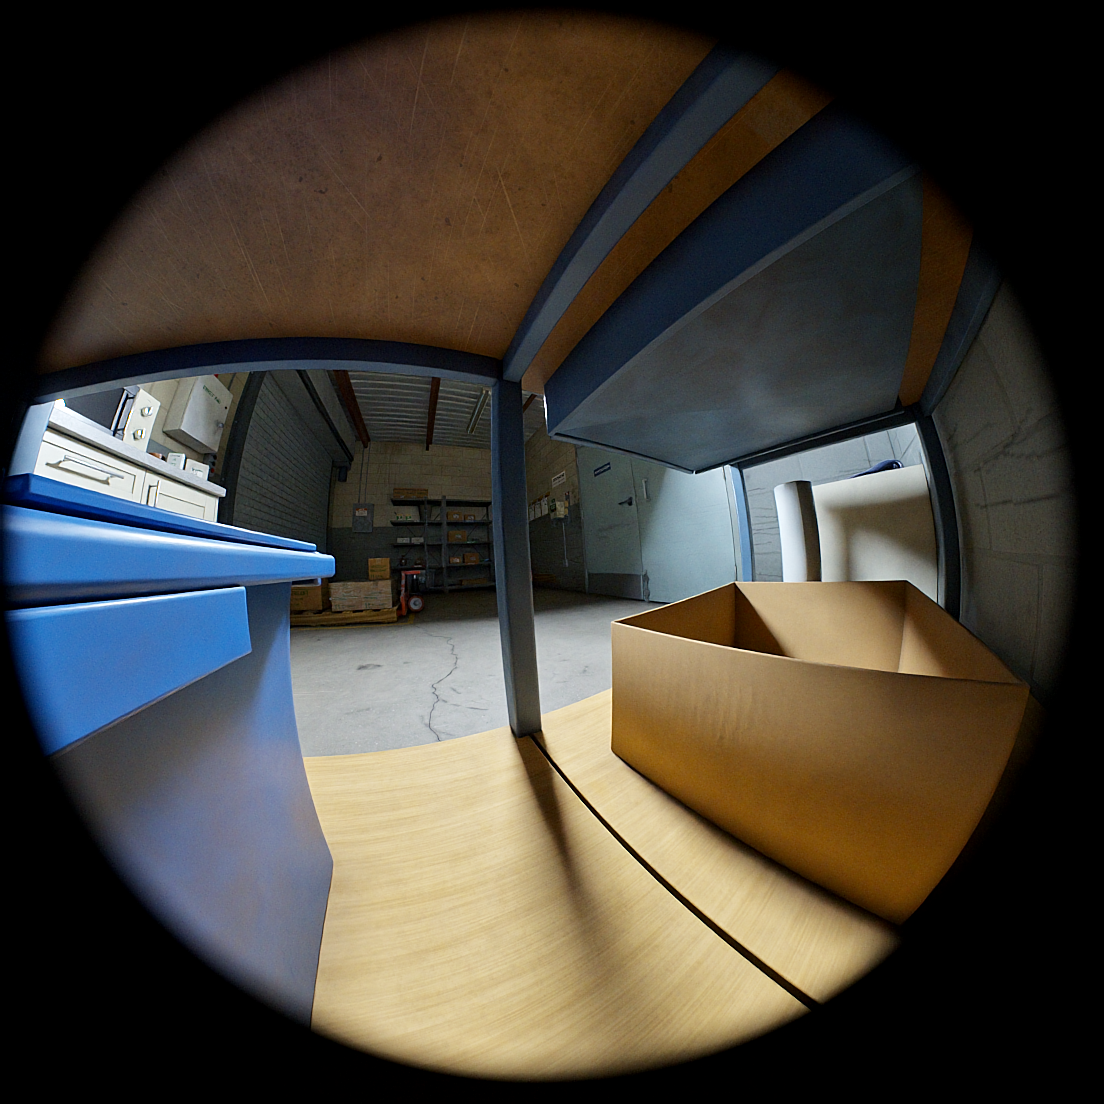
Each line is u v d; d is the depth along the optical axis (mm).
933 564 316
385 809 167
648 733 226
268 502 1642
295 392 1651
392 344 285
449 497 4563
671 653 212
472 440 4521
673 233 147
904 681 52
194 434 664
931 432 218
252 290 120
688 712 186
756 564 1356
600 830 157
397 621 1914
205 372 153
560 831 161
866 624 226
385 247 146
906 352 102
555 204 129
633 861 118
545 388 446
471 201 119
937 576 303
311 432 2399
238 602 58
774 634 380
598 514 2887
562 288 204
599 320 287
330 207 84
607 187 105
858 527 570
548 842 149
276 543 112
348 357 255
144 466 284
